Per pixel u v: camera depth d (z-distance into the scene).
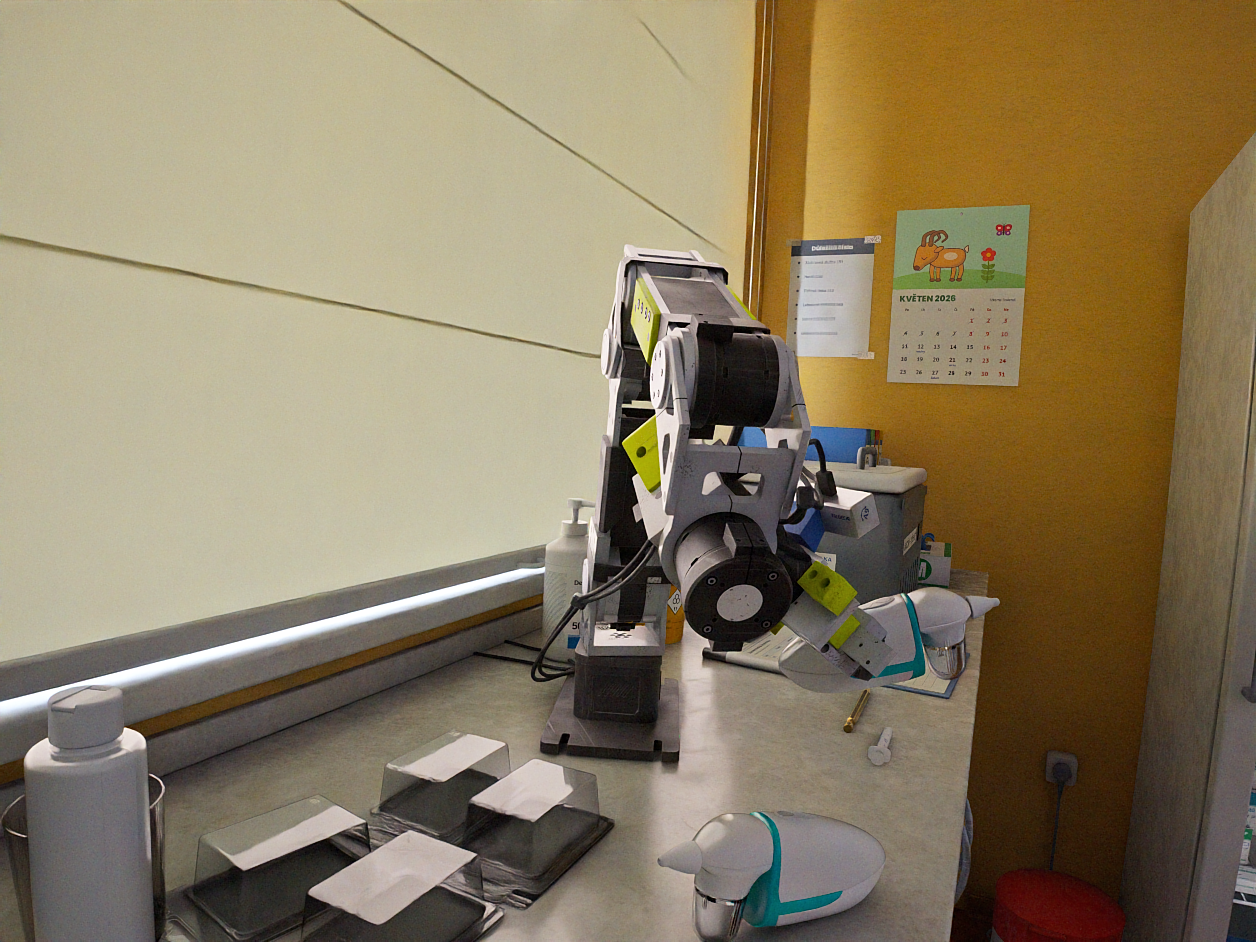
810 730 0.803
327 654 0.740
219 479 0.646
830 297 1.991
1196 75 1.627
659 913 0.485
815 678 0.608
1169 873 1.317
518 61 0.982
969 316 1.852
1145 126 1.676
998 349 1.828
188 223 0.602
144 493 0.587
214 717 0.663
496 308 0.982
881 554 1.226
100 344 0.547
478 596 0.955
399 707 0.808
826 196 1.986
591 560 0.759
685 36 1.452
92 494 0.551
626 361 0.670
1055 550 1.797
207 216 0.616
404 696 0.841
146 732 0.618
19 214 0.491
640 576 0.747
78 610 0.547
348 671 0.806
